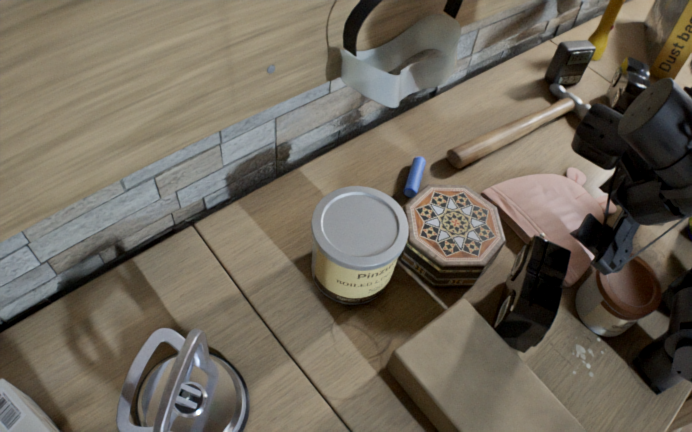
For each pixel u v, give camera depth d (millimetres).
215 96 461
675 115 320
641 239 655
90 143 398
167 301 540
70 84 347
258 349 517
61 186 405
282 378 500
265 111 581
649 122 328
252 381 495
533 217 636
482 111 786
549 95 835
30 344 488
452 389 457
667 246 651
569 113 810
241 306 546
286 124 627
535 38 950
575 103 794
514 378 468
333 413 483
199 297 547
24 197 383
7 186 364
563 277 496
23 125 340
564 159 738
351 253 490
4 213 378
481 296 579
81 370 479
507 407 449
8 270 466
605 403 504
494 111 790
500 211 658
